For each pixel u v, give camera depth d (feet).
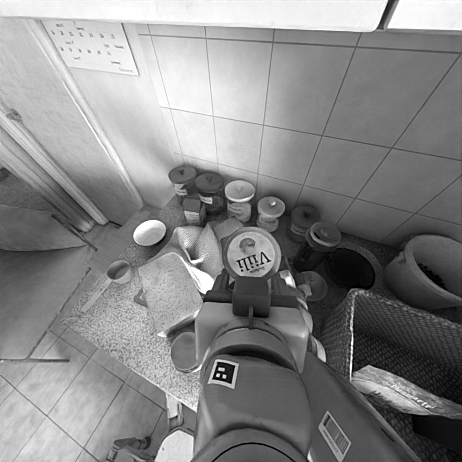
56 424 3.303
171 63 1.477
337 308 1.296
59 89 2.496
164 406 3.416
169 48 1.402
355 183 1.599
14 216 3.170
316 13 0.347
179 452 2.497
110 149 2.665
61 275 3.495
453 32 0.305
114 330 1.530
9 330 2.887
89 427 3.269
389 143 1.288
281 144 1.607
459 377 1.238
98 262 2.885
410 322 1.139
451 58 0.924
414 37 0.922
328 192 1.773
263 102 1.418
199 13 0.414
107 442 3.160
